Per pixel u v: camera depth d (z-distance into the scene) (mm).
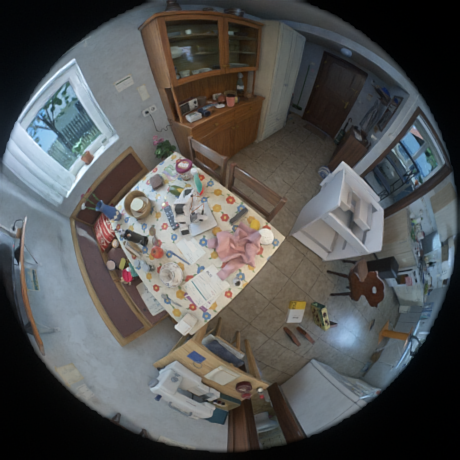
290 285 1268
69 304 282
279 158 1865
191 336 1077
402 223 697
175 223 729
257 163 1825
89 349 185
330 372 466
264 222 737
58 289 261
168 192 820
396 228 805
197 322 560
